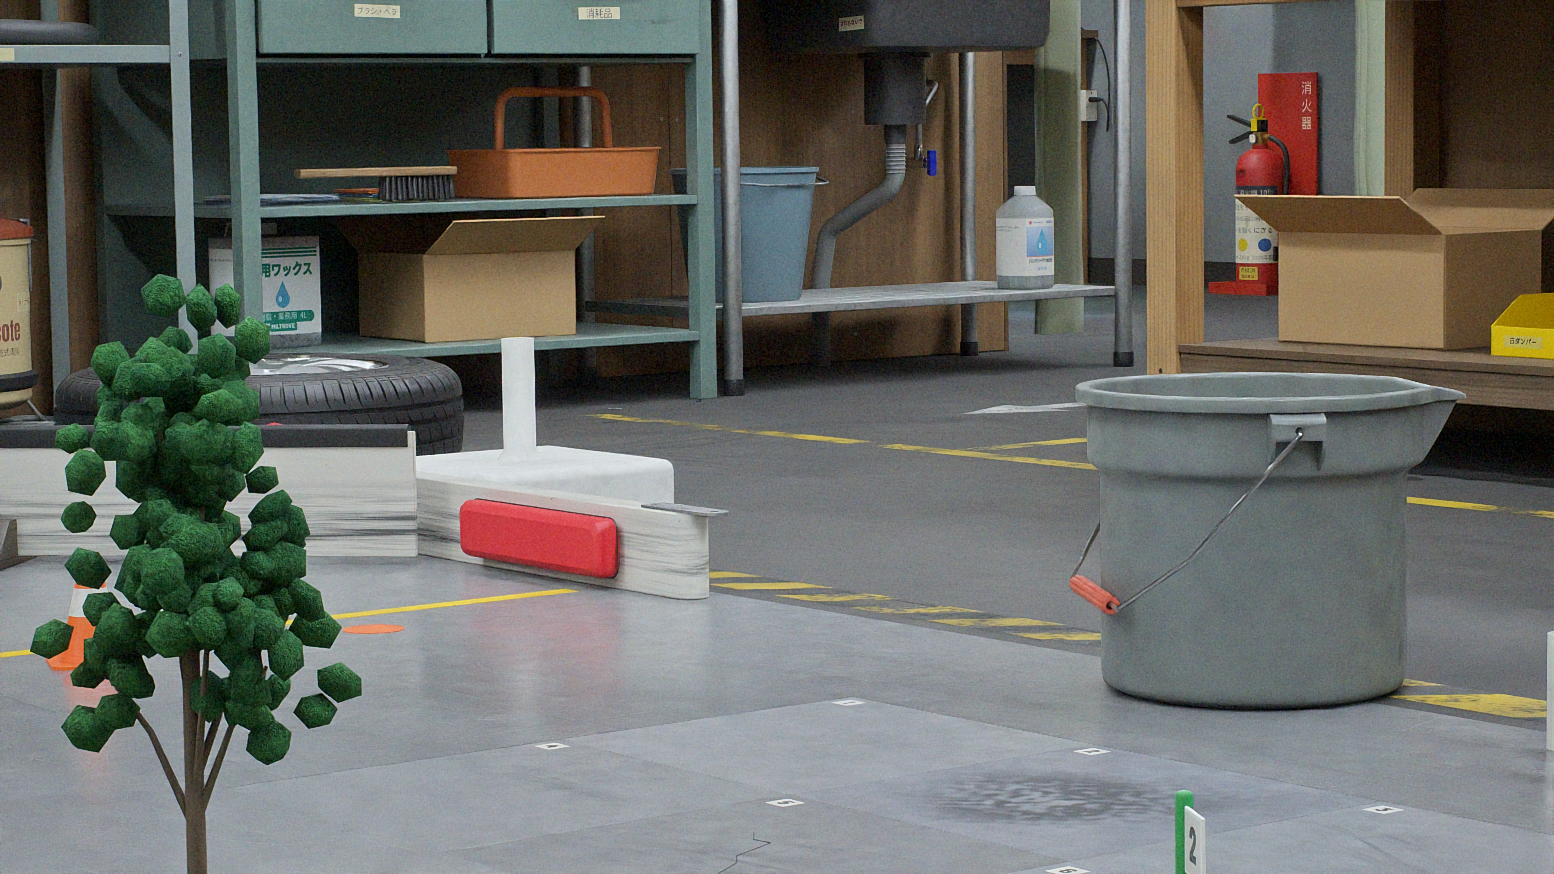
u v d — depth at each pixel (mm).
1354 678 2824
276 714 2864
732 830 2372
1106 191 10024
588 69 6430
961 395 6062
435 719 2830
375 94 6192
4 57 5244
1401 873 2209
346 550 3832
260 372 4778
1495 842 2299
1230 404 2766
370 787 2544
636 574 3578
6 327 5366
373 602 3530
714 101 6687
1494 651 3110
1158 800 2456
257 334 1373
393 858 2295
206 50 5551
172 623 1360
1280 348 4817
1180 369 4949
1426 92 5230
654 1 5917
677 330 6084
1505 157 5182
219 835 2378
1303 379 3033
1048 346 7325
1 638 3315
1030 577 3653
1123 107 6648
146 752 2698
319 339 5784
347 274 6181
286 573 1391
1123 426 2836
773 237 6282
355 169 5634
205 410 1342
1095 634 3242
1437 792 2470
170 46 5411
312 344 5773
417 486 3911
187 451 1352
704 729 2767
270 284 5707
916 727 2763
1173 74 4904
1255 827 2358
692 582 3516
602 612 3435
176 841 2359
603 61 5892
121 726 1409
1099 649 3153
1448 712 2798
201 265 6000
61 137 5805
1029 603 3458
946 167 7061
